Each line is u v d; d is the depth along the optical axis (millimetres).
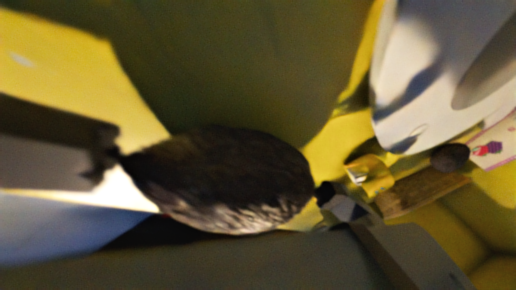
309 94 62
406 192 324
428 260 63
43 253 248
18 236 201
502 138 243
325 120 79
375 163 117
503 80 98
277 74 50
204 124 54
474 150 287
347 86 66
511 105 172
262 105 57
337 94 68
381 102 66
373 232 51
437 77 67
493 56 71
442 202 561
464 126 152
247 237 954
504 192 364
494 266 438
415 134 114
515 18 56
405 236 67
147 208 80
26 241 214
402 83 61
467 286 70
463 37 54
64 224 216
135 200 72
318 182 151
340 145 107
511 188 346
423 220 516
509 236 421
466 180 346
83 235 251
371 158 120
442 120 113
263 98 55
